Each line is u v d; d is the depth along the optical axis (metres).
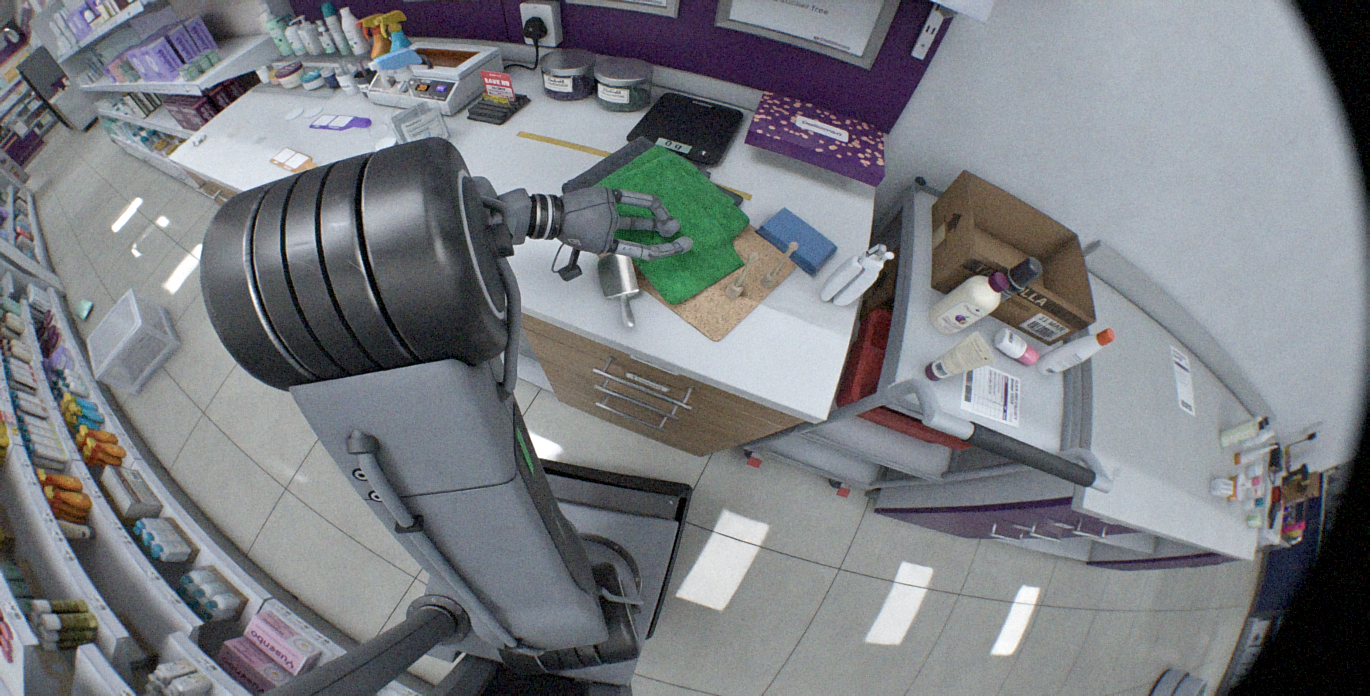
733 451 1.295
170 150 1.715
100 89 1.431
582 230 0.468
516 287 0.175
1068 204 0.549
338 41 0.905
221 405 1.408
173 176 2.147
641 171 0.578
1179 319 0.444
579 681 0.389
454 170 0.137
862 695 0.761
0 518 0.383
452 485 0.157
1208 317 0.365
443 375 0.138
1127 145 0.355
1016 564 0.910
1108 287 0.574
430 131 0.729
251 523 1.165
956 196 0.610
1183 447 0.333
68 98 2.852
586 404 1.144
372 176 0.120
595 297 0.589
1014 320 0.554
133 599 0.585
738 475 1.253
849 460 1.077
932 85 0.561
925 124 0.639
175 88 0.967
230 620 0.779
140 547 0.897
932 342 0.569
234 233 0.113
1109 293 0.566
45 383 0.975
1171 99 0.214
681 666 0.926
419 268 0.116
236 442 1.329
